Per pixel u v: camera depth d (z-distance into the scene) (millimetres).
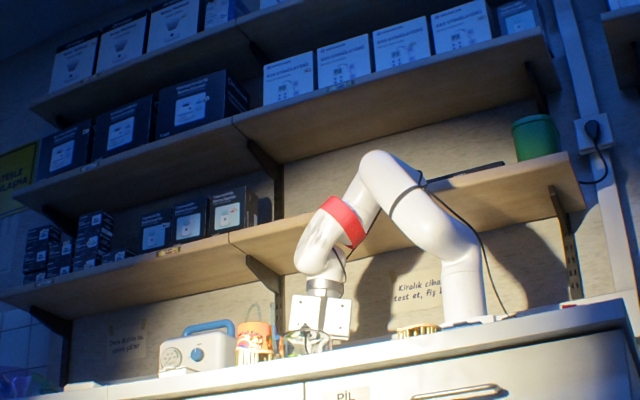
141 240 2134
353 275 2027
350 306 1658
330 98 1955
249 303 2139
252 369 1322
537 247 1832
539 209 1791
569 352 1126
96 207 2444
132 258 2029
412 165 2069
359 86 1910
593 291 1733
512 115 1989
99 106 2519
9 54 3151
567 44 1933
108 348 2305
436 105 1993
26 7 2891
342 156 2179
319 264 1645
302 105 1978
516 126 1694
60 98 2464
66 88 2437
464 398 1173
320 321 1650
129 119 2313
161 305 2274
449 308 1428
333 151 2199
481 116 2029
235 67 2367
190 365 1760
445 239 1409
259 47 2283
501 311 1816
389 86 1914
